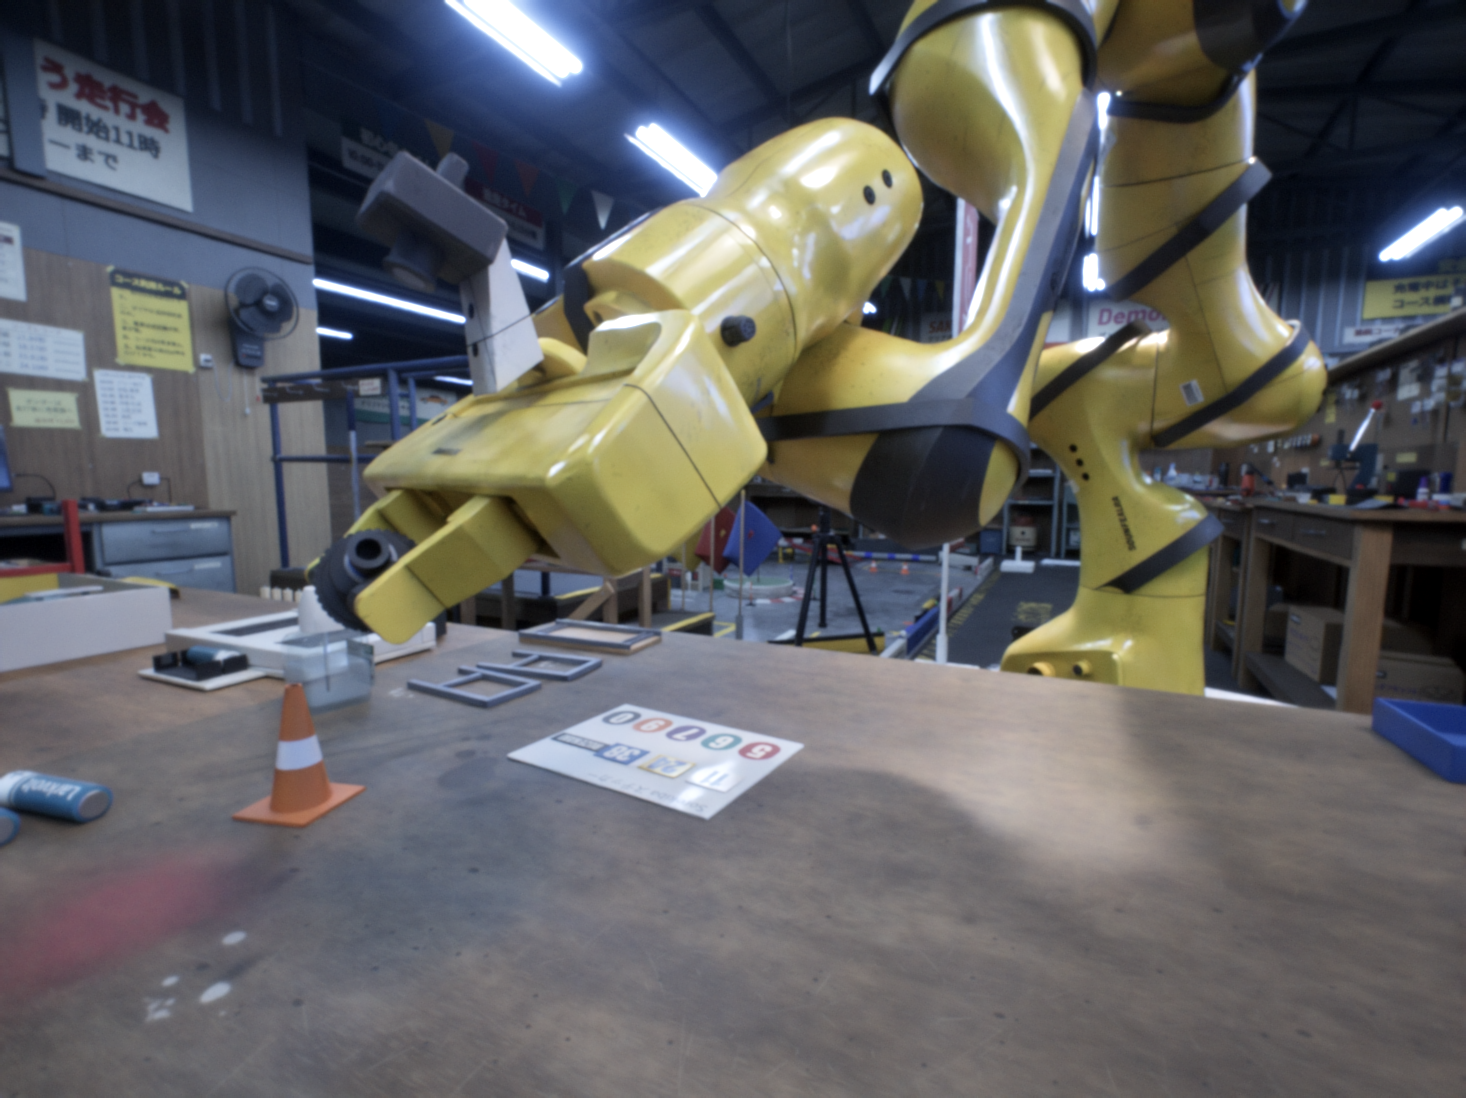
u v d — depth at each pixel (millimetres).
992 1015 178
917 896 229
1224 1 408
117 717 451
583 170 5881
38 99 2824
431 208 210
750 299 263
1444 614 2541
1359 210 6587
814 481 356
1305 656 2546
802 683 465
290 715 282
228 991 186
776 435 338
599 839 264
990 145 361
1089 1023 176
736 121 5188
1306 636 2546
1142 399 629
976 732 377
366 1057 165
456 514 202
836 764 334
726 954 201
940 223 6306
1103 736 371
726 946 204
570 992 186
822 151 298
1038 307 330
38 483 2931
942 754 346
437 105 4754
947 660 3311
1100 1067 163
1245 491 4316
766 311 269
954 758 342
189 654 548
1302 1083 159
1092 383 647
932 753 348
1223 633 3317
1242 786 312
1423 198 6383
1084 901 227
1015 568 6416
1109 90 497
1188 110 497
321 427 4009
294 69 3769
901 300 8551
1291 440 4255
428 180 209
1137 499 638
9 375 2834
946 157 396
